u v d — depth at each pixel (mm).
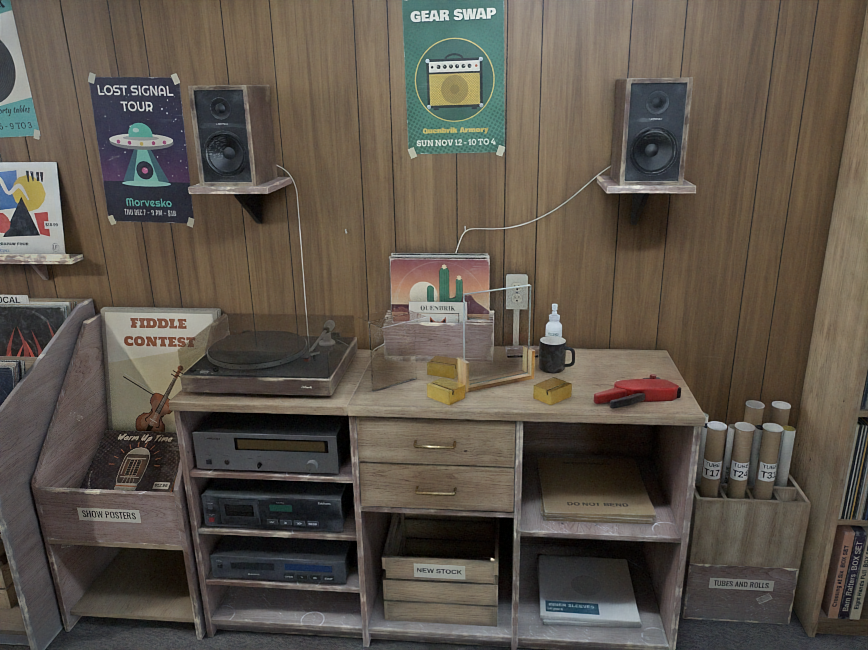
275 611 2294
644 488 2188
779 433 2107
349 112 2175
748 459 2148
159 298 2442
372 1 2065
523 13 2036
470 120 2147
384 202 2255
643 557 2527
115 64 2197
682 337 2304
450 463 1987
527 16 2038
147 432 2460
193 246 2367
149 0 2125
